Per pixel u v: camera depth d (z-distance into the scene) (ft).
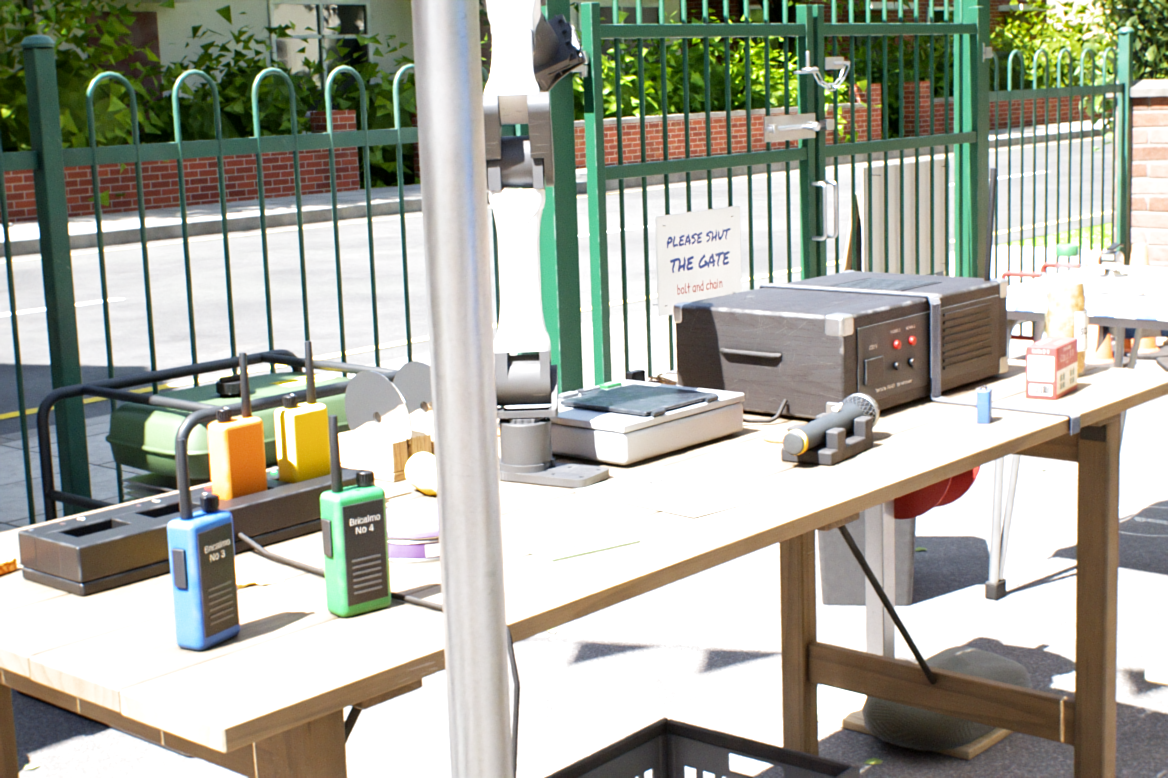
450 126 3.392
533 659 12.201
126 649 4.990
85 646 5.031
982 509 15.847
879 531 10.369
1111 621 8.657
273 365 14.208
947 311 8.282
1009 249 23.407
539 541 5.992
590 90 16.204
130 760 10.622
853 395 7.422
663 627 12.802
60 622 5.269
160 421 11.149
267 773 4.983
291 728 4.814
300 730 4.788
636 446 7.066
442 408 3.501
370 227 14.870
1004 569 13.951
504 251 6.872
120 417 11.416
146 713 4.576
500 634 3.596
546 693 11.518
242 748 5.047
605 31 16.250
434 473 6.623
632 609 13.260
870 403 7.355
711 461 7.126
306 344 6.338
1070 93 24.354
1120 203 25.913
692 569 5.761
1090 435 8.507
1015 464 12.964
